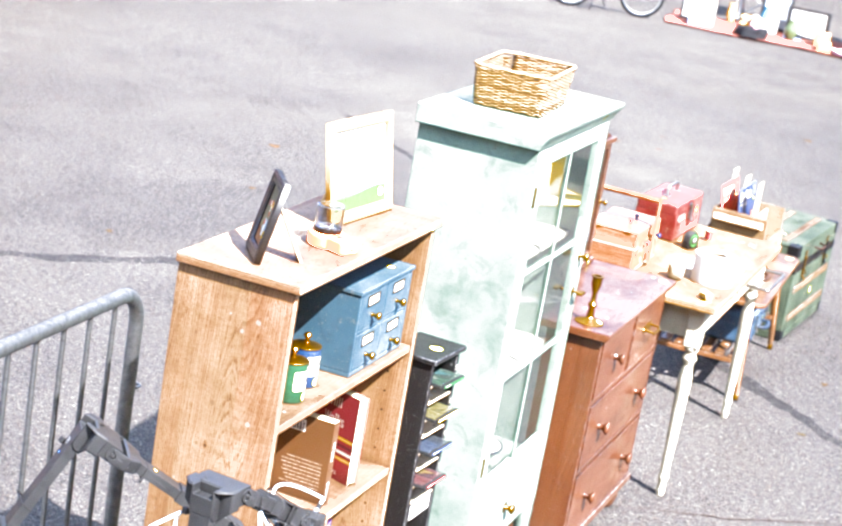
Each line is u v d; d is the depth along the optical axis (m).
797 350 9.032
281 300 3.866
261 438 3.944
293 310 3.861
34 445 6.396
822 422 8.048
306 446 4.393
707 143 13.747
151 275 8.461
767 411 8.071
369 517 4.756
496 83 5.105
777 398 8.266
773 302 8.873
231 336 3.924
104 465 6.340
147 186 9.932
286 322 3.871
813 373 8.714
